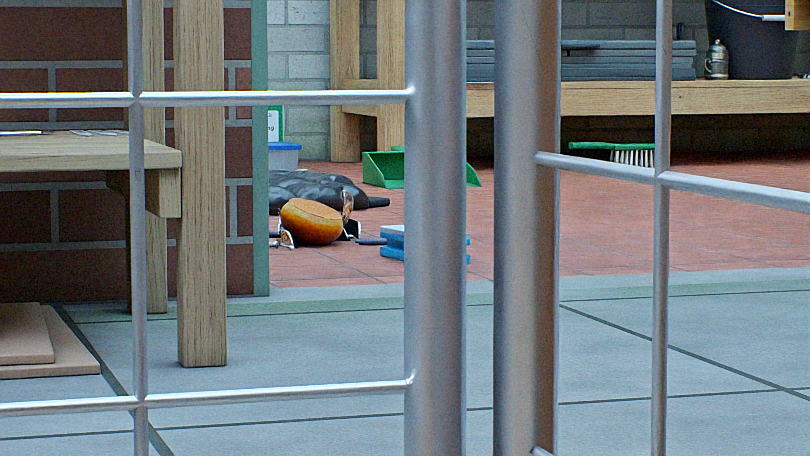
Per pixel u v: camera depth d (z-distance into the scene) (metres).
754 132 5.356
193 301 1.776
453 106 0.448
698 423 1.521
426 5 0.445
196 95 0.436
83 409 0.435
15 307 2.049
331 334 1.991
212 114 1.764
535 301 0.448
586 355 1.855
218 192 1.773
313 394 0.451
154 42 2.109
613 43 4.617
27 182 2.188
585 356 1.849
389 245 2.730
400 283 2.416
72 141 1.912
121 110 2.212
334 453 1.411
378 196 3.802
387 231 2.711
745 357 1.842
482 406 1.594
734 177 4.335
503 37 0.445
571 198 3.748
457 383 0.456
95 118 2.204
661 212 0.375
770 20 4.732
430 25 0.444
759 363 1.807
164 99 0.433
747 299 2.261
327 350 1.886
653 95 4.643
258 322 2.077
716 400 1.619
